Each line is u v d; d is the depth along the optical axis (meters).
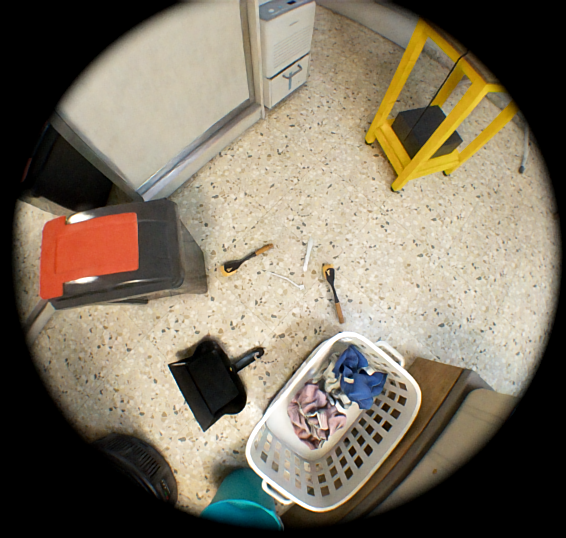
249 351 1.010
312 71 1.425
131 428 0.906
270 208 1.177
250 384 0.977
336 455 0.860
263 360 1.003
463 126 1.367
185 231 0.828
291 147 1.268
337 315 1.059
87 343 0.986
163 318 1.030
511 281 1.125
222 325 1.033
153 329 1.017
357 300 1.078
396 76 0.885
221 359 0.994
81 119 0.632
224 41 0.825
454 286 1.109
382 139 1.140
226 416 0.941
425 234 1.170
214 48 0.818
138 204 0.641
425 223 1.185
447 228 1.183
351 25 1.587
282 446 0.885
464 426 0.567
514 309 1.088
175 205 0.695
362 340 0.789
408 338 1.043
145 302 1.018
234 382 0.973
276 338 1.027
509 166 1.311
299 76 1.254
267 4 0.852
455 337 1.048
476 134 1.358
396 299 1.085
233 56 0.912
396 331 1.049
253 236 1.138
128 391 0.946
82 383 0.940
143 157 0.937
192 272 0.832
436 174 1.263
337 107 1.352
